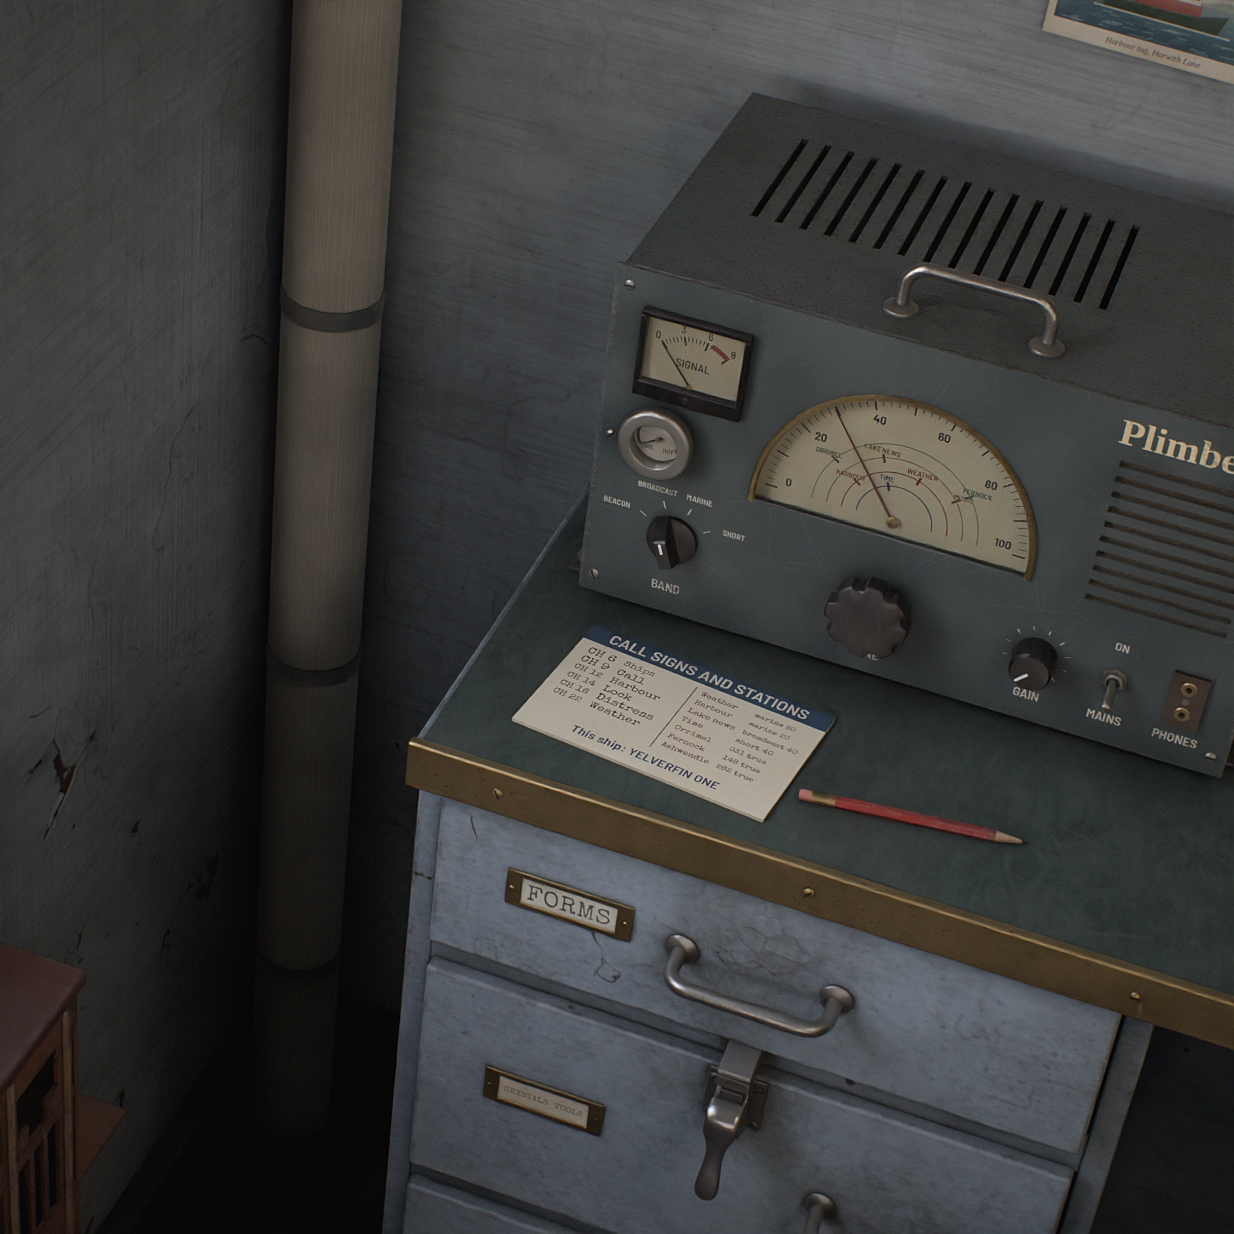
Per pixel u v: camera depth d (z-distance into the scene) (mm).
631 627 1733
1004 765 1663
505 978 1731
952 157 1770
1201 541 1575
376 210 1942
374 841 2375
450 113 1955
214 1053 2416
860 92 1840
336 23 1840
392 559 2196
